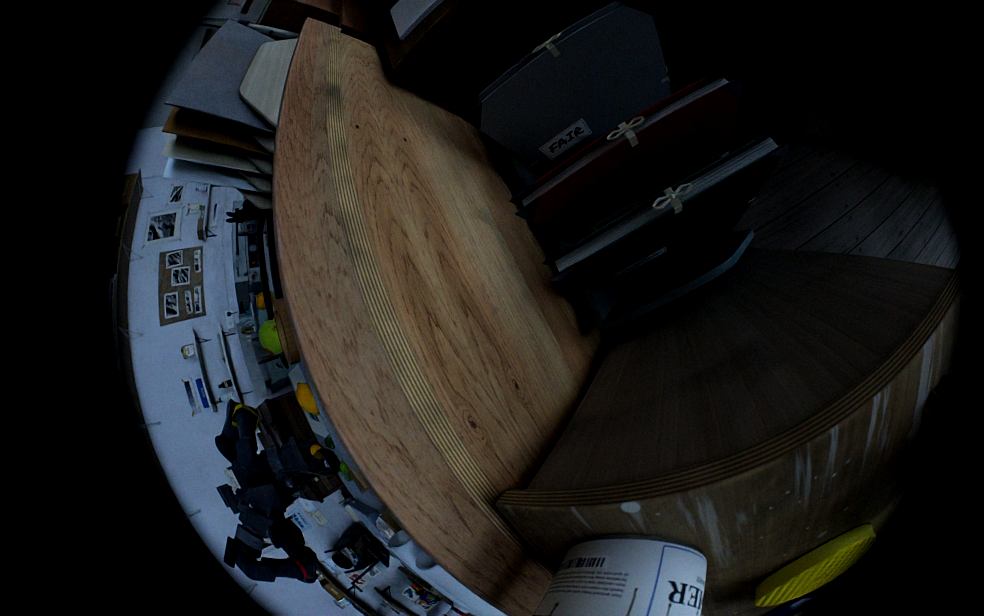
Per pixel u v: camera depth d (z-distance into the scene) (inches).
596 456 8.19
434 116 19.80
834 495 2.03
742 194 14.29
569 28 12.64
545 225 19.02
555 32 17.35
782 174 25.05
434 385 9.53
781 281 11.73
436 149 17.68
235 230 43.48
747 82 24.04
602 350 25.67
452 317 12.13
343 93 11.08
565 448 9.77
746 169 10.21
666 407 8.88
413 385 8.58
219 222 50.66
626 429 8.97
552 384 16.08
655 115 12.26
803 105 20.00
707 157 16.99
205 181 6.05
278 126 6.69
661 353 14.37
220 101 4.04
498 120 18.31
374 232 10.30
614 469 6.96
